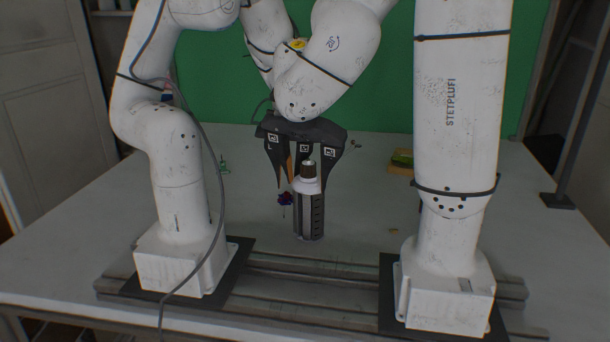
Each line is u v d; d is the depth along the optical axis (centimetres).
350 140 130.7
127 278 65.6
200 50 136.8
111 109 59.6
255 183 103.8
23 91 132.3
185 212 58.9
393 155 111.9
